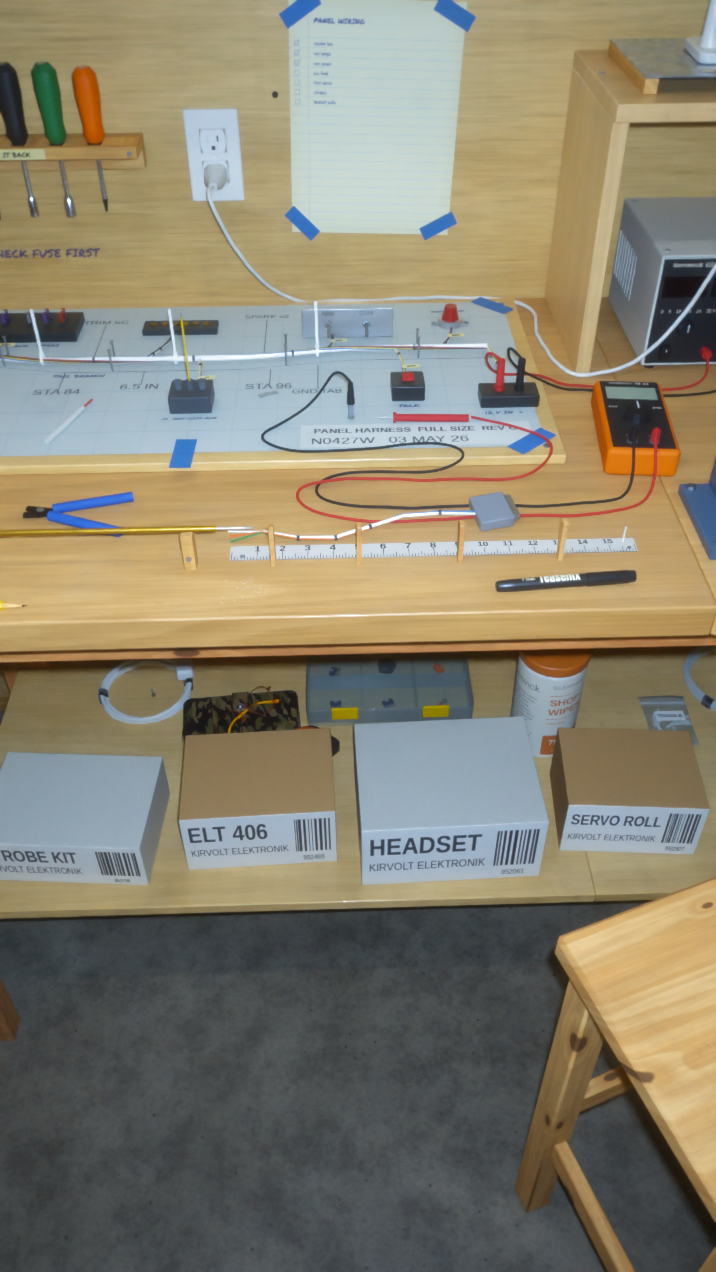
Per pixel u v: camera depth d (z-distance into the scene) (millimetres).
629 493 1080
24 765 1505
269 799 1417
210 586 965
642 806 1418
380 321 1319
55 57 1234
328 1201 1384
